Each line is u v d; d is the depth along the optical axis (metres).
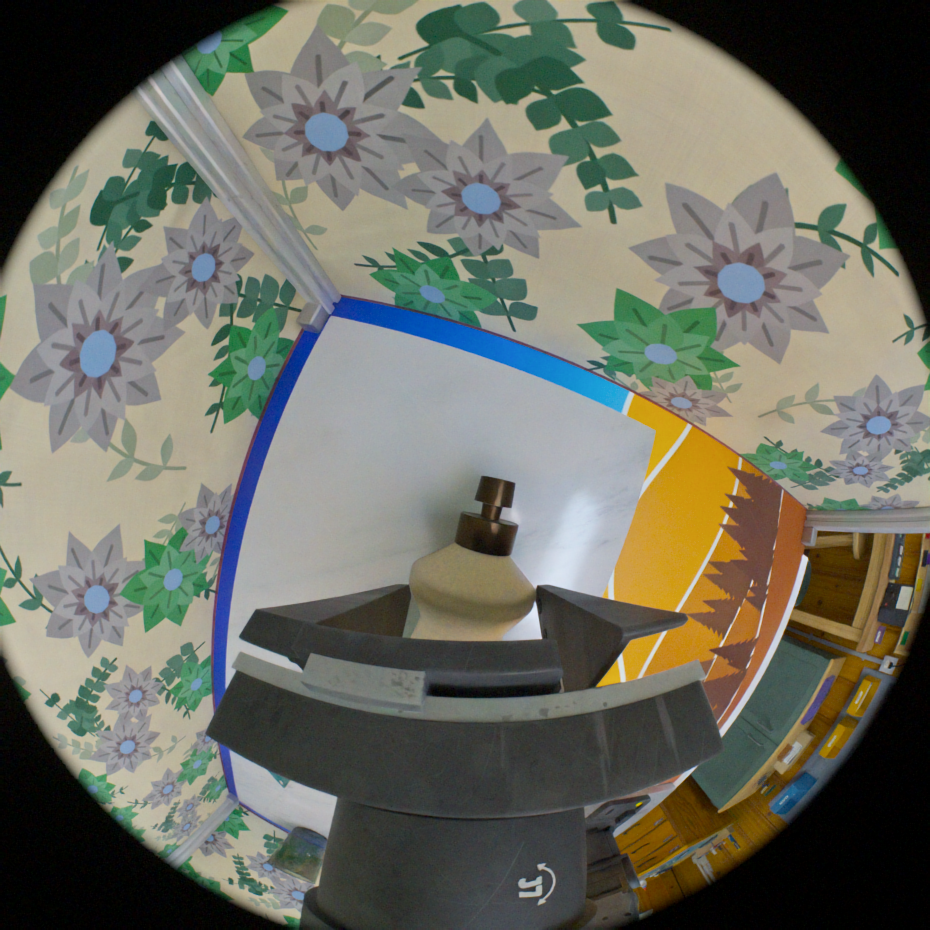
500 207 0.090
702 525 0.179
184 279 0.090
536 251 0.109
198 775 0.110
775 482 0.173
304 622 0.050
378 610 0.097
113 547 0.085
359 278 0.180
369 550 0.191
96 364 0.057
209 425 0.154
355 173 0.084
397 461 0.195
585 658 0.065
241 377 0.169
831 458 0.086
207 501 0.170
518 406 0.194
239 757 0.172
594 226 0.081
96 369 0.058
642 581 0.179
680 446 0.187
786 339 0.064
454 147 0.065
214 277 0.109
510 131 0.052
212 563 0.186
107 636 0.068
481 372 0.198
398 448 0.196
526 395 0.195
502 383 0.196
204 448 0.155
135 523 0.104
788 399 0.090
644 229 0.070
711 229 0.051
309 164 0.077
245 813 0.140
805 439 0.100
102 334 0.055
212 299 0.116
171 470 0.130
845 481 0.083
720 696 0.154
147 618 0.111
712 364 0.116
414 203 0.100
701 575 0.175
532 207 0.085
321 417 0.202
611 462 0.187
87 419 0.060
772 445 0.135
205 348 0.128
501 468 0.191
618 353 0.158
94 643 0.054
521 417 0.193
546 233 0.096
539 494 0.188
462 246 0.123
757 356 0.087
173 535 0.139
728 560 0.173
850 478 0.075
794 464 0.130
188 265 0.087
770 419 0.116
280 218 0.113
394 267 0.157
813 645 0.426
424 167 0.077
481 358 0.199
